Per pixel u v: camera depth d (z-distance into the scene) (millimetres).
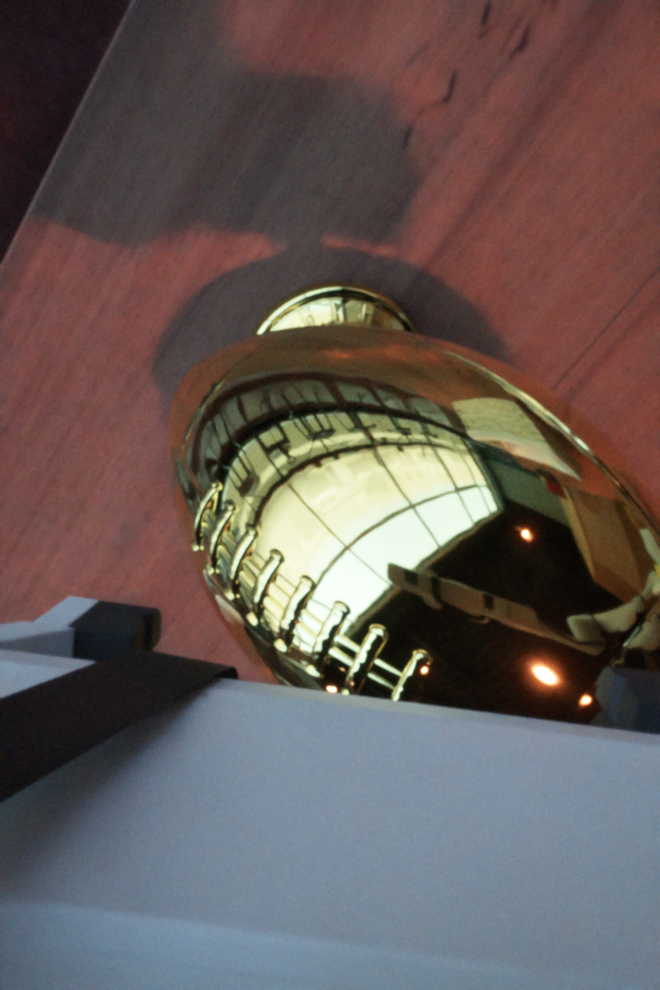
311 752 65
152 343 449
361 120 402
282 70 384
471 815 59
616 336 491
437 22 383
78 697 63
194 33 370
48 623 114
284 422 281
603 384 509
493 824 58
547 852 55
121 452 484
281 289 443
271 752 65
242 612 289
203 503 295
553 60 400
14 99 1298
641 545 258
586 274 466
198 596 555
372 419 268
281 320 436
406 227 435
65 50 1272
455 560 247
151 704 64
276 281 440
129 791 57
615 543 253
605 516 257
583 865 54
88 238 413
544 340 485
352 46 383
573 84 407
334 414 274
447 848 54
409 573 249
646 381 513
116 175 399
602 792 65
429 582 247
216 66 379
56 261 417
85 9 1246
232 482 287
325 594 260
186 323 446
